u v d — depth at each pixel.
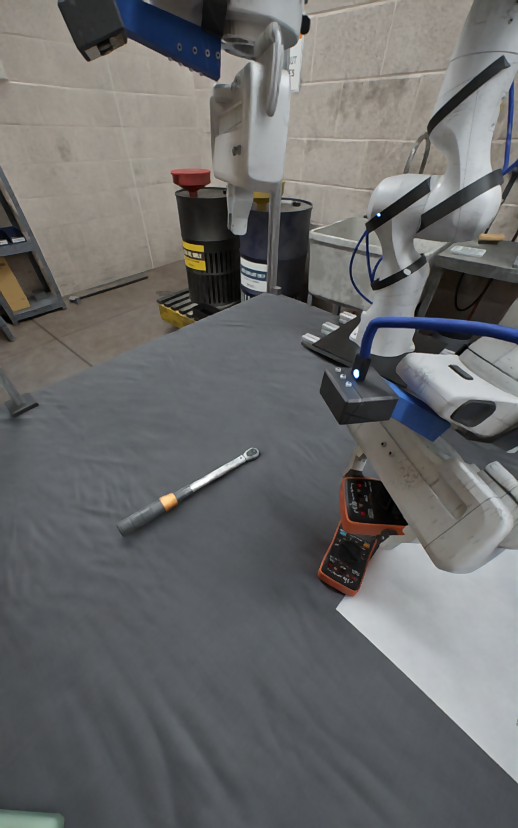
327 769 0.342
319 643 0.420
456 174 0.587
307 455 0.656
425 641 0.423
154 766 0.343
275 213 1.049
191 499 0.579
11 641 0.422
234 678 0.394
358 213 1.862
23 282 2.772
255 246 1.860
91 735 0.360
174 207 3.467
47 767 0.345
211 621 0.438
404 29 1.392
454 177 0.591
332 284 1.643
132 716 0.370
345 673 0.398
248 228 1.822
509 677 0.399
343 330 0.964
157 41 0.262
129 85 2.700
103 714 0.371
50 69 2.338
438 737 0.361
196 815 0.322
